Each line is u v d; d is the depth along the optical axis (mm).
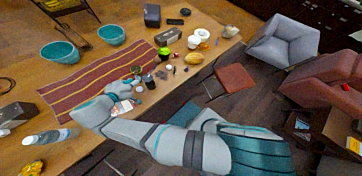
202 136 188
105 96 387
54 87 635
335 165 1202
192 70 801
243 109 1664
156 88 708
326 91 1283
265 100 1776
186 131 206
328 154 1206
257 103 1736
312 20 2161
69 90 638
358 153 986
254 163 140
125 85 464
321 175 1220
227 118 1575
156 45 864
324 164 1270
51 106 590
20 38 1743
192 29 994
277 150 143
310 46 1434
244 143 153
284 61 1606
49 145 521
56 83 645
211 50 910
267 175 131
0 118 483
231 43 975
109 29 787
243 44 2295
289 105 1788
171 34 831
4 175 461
